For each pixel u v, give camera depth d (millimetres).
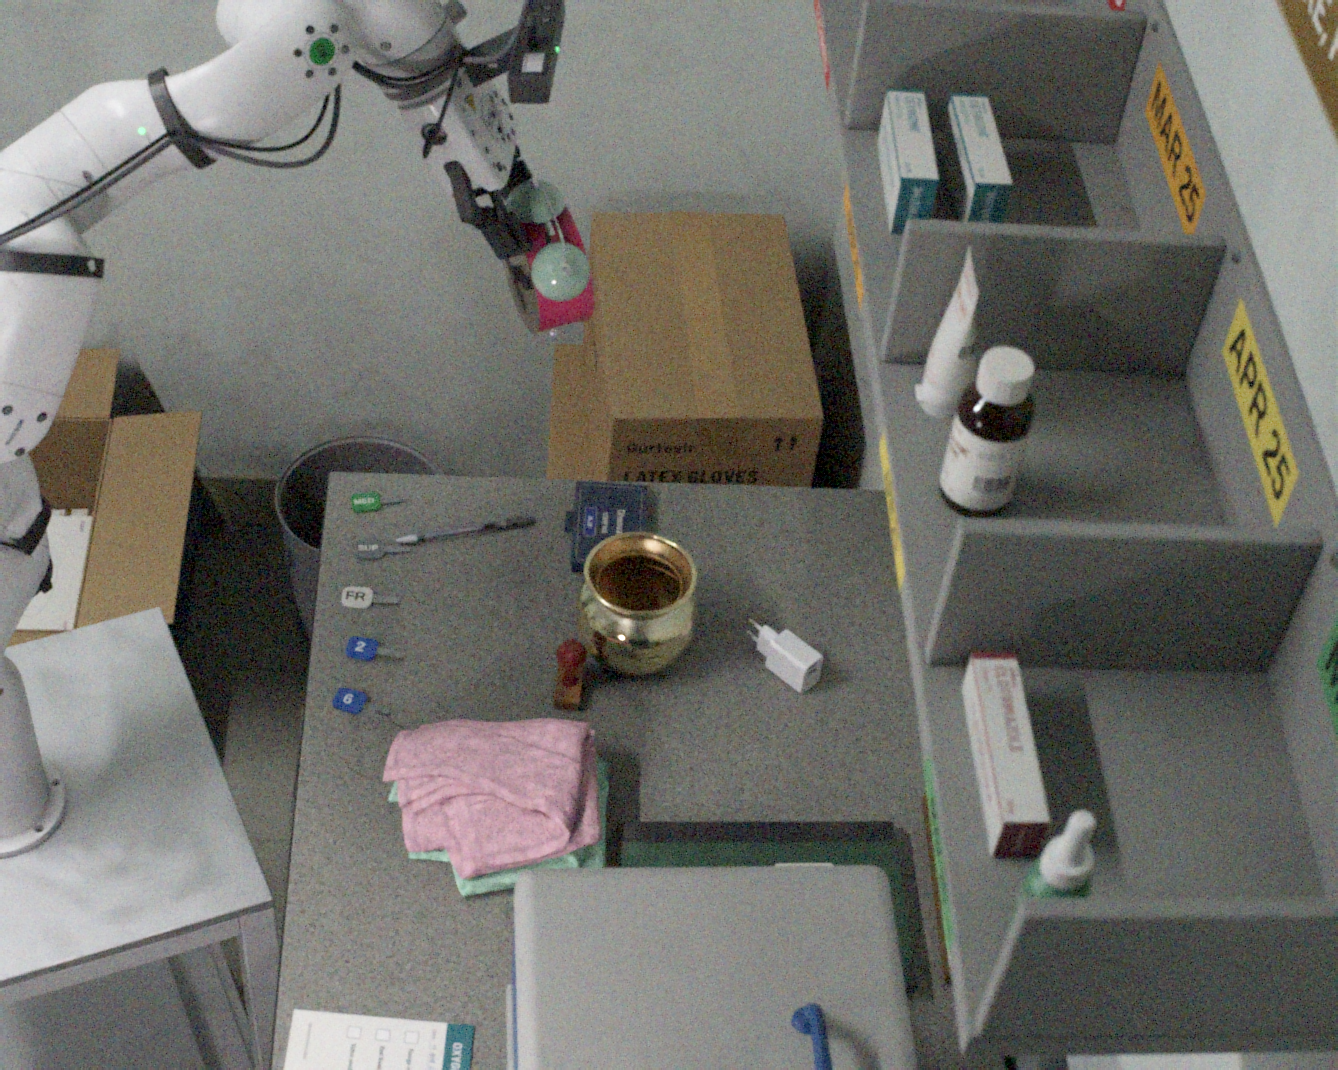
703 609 2063
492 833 1822
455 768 1838
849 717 1984
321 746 1924
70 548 2809
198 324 3003
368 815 1876
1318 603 1131
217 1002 2475
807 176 2826
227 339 3025
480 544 2103
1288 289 1204
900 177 1418
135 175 1553
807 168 2816
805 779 1932
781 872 1529
